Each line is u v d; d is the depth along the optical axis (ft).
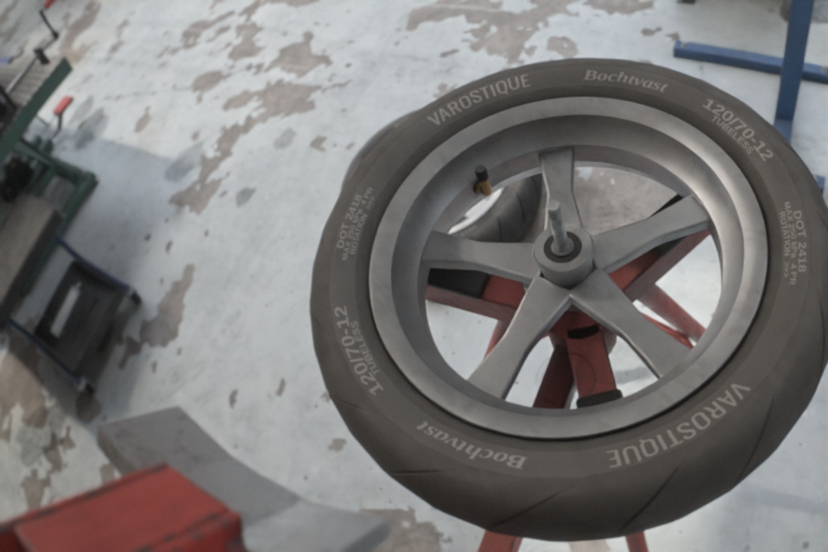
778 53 5.614
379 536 0.590
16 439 3.654
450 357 4.085
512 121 1.981
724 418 1.317
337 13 6.730
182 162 5.521
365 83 5.859
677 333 3.011
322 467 3.643
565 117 1.995
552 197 1.932
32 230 3.413
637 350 1.619
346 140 5.403
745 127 1.818
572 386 1.932
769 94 5.296
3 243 3.376
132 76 6.740
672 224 1.838
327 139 5.441
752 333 1.475
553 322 1.709
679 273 4.334
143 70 6.770
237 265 4.674
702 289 4.245
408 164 1.883
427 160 1.896
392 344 1.535
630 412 1.395
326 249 1.674
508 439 1.369
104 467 3.574
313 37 6.493
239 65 6.395
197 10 7.477
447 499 1.297
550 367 1.957
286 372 4.073
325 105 5.734
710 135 1.866
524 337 1.661
